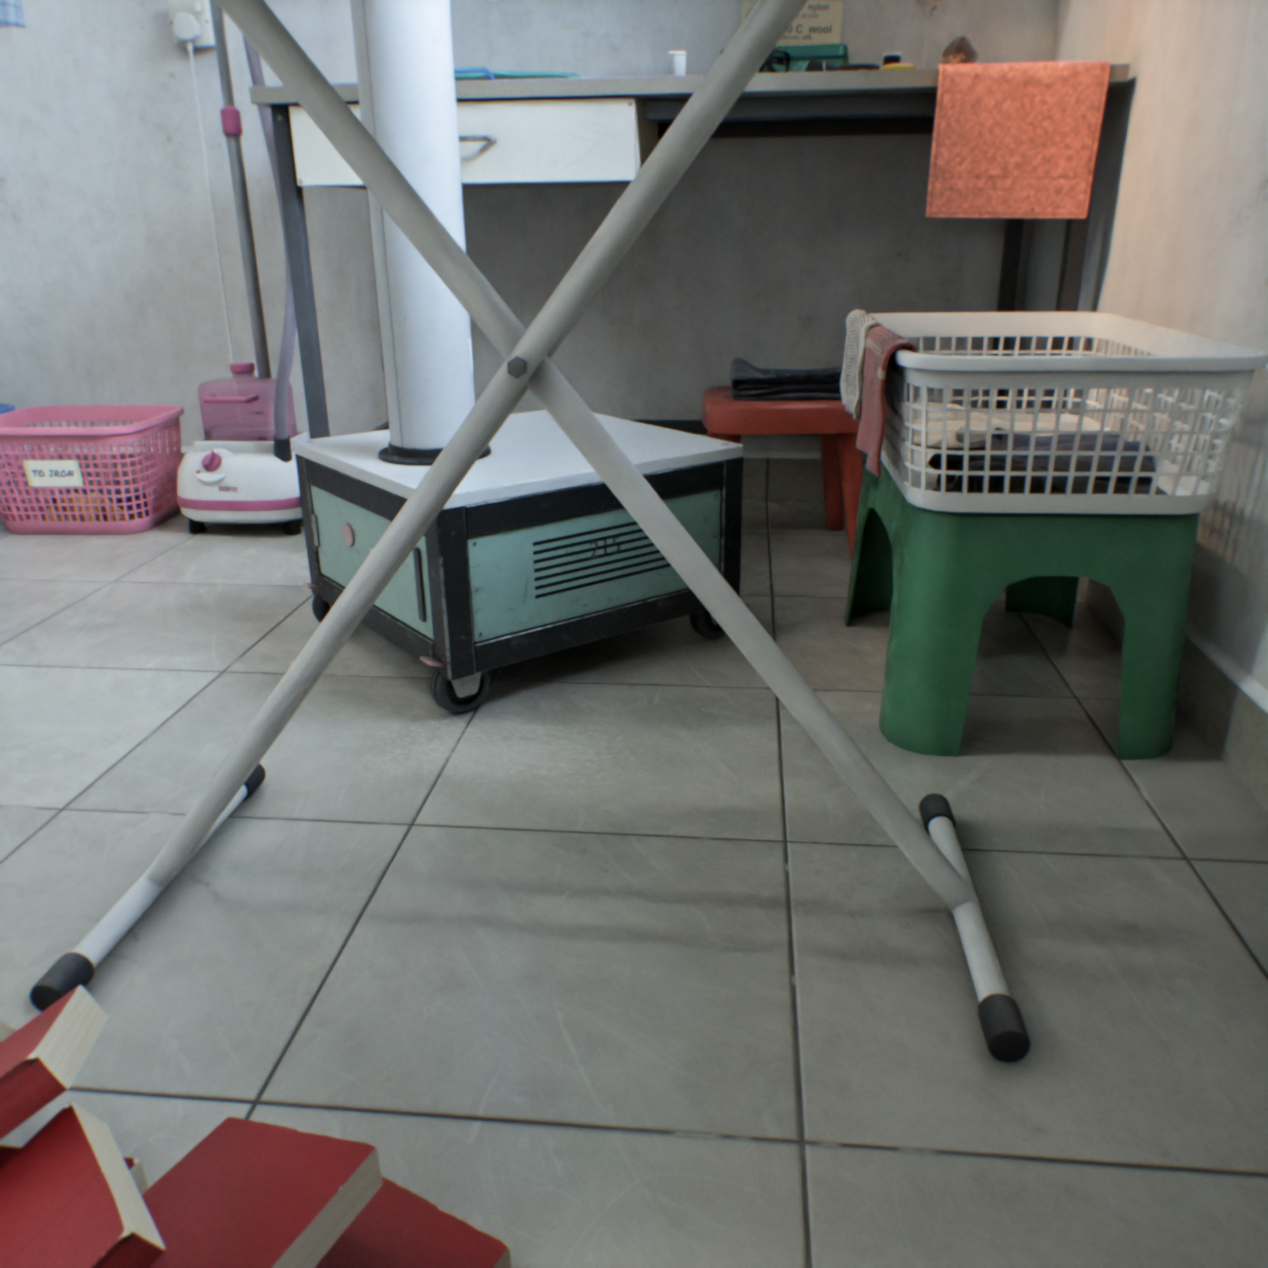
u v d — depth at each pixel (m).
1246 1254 0.677
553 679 1.543
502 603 1.405
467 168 1.819
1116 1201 0.715
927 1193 0.722
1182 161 1.484
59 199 2.448
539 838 1.145
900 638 1.306
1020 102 1.683
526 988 0.921
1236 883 1.053
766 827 1.160
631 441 1.609
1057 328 1.631
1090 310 1.866
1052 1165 0.742
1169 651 1.255
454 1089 0.814
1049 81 1.670
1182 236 1.477
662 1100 0.801
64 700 1.495
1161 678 1.263
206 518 2.252
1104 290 1.795
